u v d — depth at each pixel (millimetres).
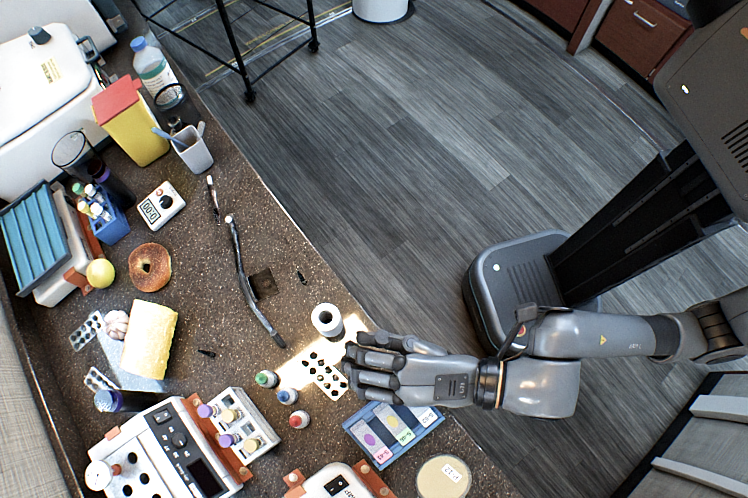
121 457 508
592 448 1365
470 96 1993
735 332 452
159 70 749
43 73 668
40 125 651
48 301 655
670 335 461
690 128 476
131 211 766
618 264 991
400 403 444
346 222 1735
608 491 1296
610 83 2065
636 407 1415
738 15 381
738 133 410
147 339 592
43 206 667
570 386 395
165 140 793
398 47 2132
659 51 1770
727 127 421
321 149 1873
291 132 1914
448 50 2125
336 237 1710
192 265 721
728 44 396
